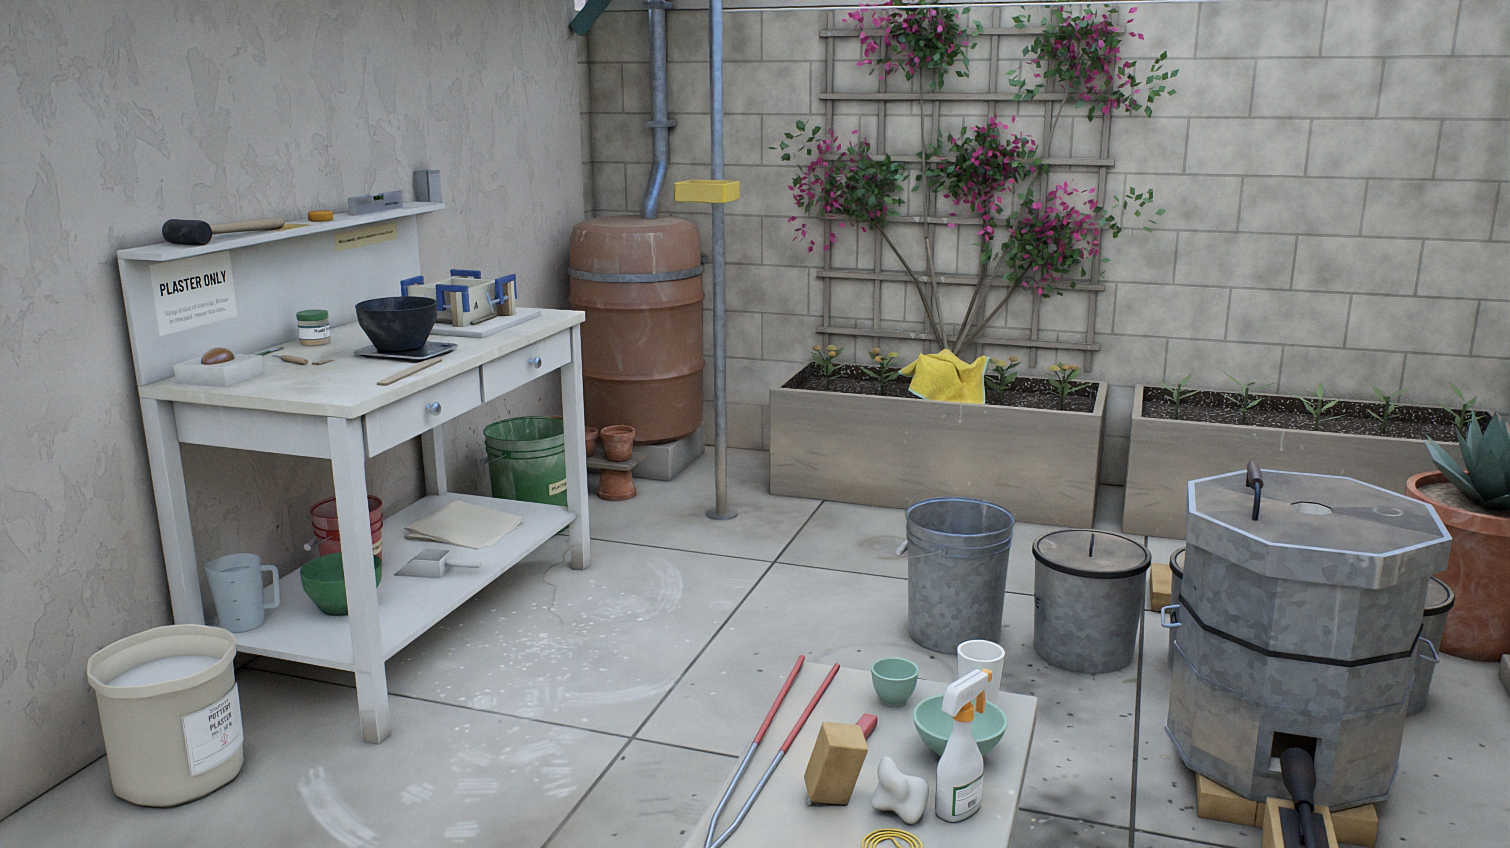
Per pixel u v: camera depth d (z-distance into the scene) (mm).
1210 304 4348
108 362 2733
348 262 3460
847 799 1847
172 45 2829
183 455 2973
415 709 3013
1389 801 2620
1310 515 2500
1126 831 2519
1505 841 2482
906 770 1946
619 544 4069
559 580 3780
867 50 4493
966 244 4571
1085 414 4085
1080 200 4394
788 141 4684
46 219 2548
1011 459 4208
